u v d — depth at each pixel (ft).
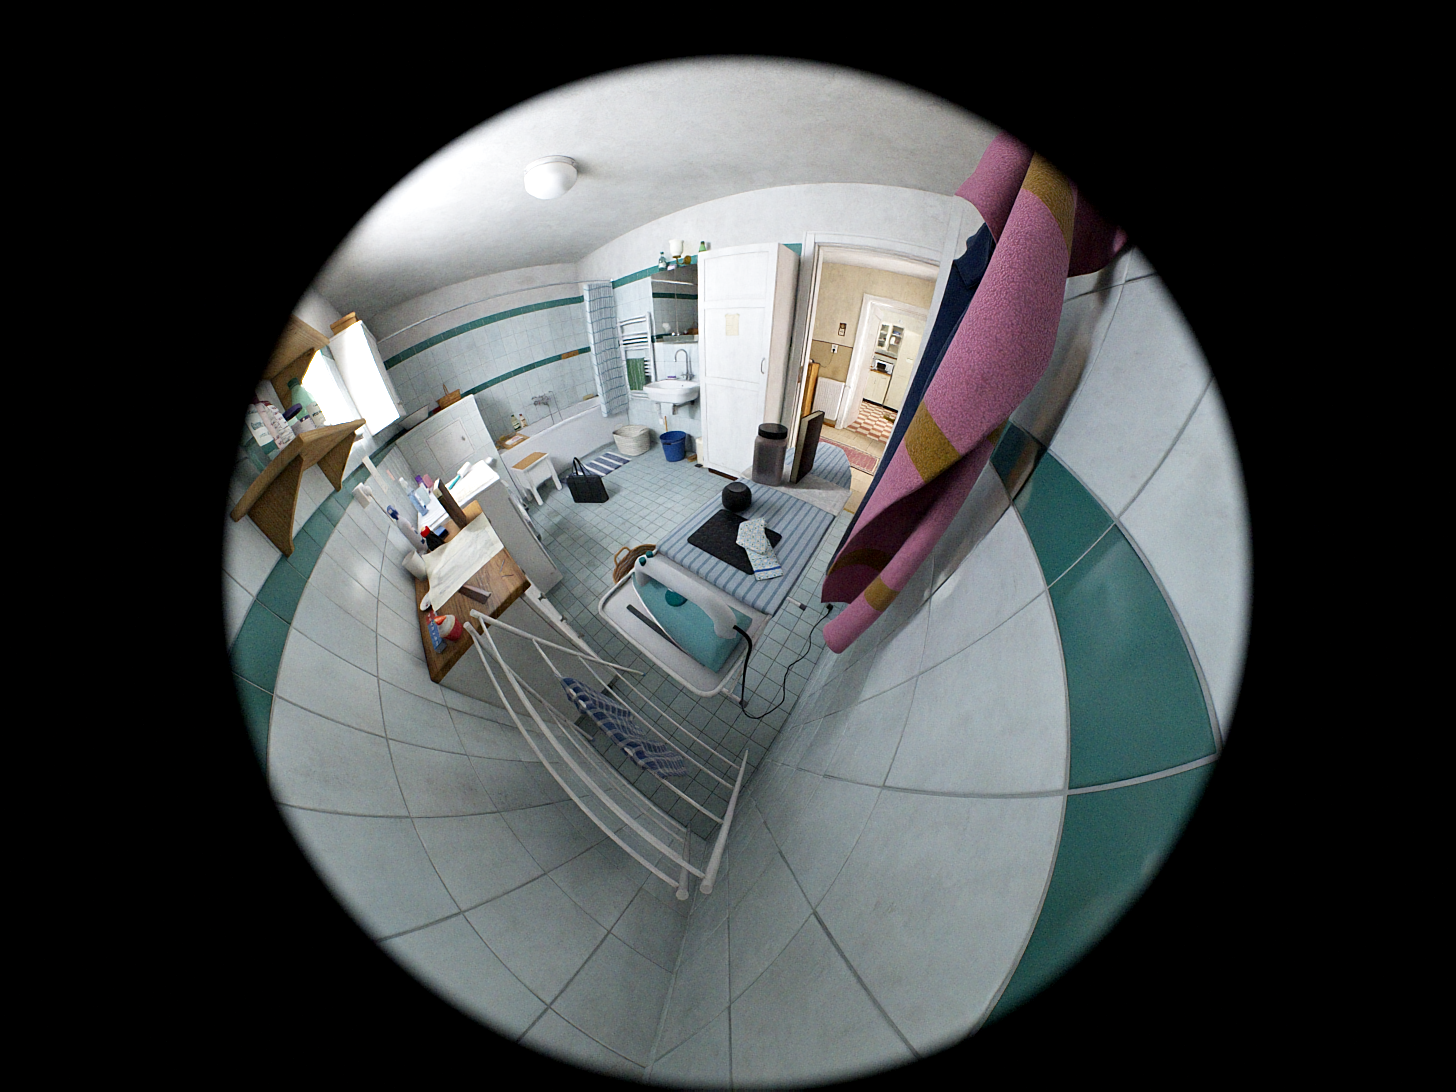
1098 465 0.226
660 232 3.204
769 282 3.050
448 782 0.640
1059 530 0.370
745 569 1.806
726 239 3.069
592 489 6.512
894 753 0.727
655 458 8.613
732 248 2.691
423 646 1.257
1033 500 0.510
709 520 2.118
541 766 1.668
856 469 8.765
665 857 1.603
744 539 1.918
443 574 1.757
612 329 6.107
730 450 6.661
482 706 1.597
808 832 0.828
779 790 1.663
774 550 1.943
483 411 5.513
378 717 0.449
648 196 1.814
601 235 3.079
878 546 1.462
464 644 1.375
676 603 1.368
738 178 1.472
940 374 0.552
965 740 0.444
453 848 0.345
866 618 1.343
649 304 5.180
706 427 6.515
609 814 1.781
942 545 1.280
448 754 0.802
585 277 4.899
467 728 1.173
